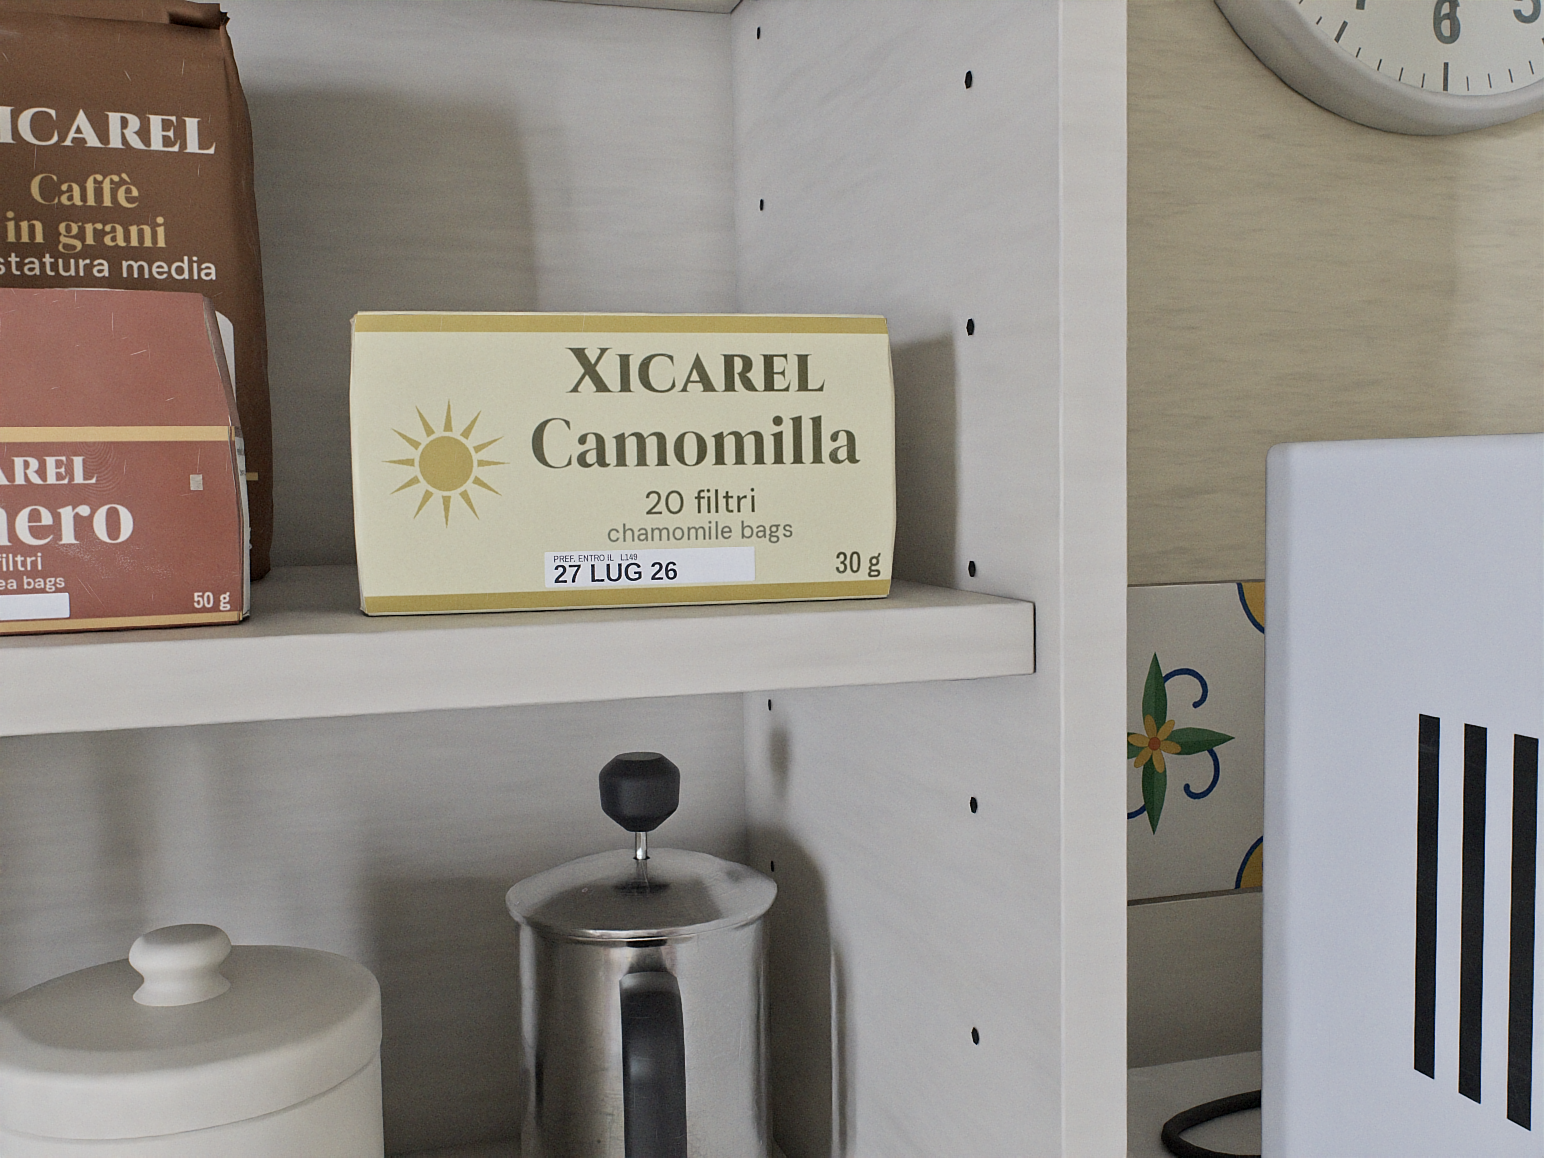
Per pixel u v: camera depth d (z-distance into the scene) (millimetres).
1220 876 730
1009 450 386
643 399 371
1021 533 381
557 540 368
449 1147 611
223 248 471
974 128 399
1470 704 386
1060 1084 372
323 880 592
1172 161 701
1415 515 403
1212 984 733
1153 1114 603
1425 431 750
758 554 380
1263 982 477
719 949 488
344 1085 387
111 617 337
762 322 376
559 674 341
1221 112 706
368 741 593
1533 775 366
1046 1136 380
